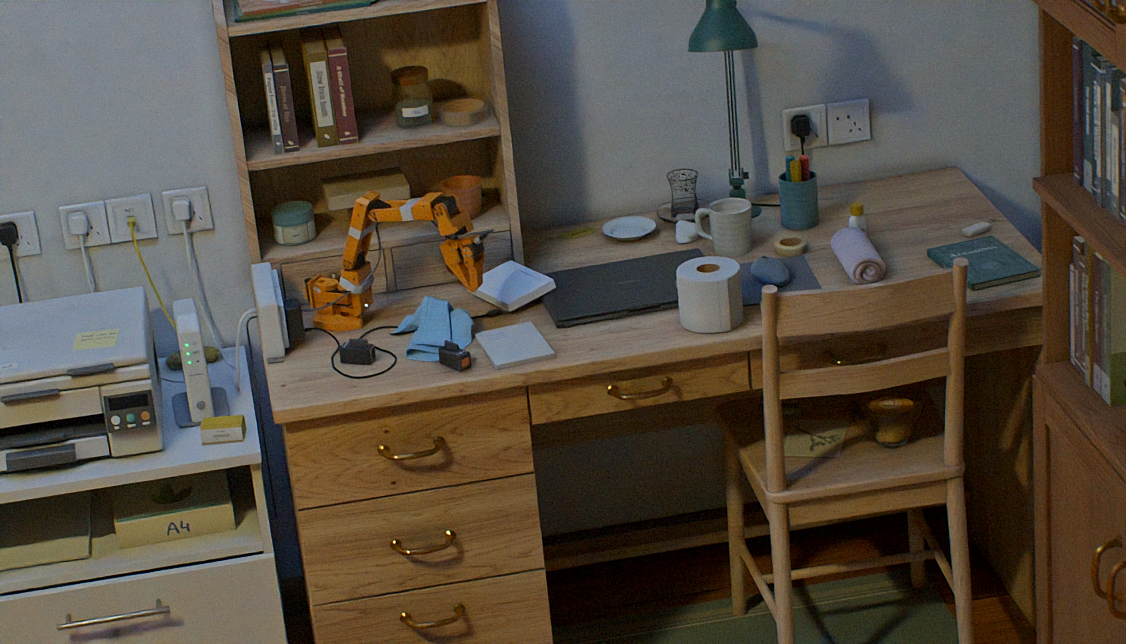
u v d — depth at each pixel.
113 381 4.417
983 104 4.966
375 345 4.462
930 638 4.821
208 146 4.732
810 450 4.599
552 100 4.812
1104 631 4.046
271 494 5.032
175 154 4.727
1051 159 4.026
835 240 4.599
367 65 4.707
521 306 4.561
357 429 4.331
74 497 4.761
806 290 4.277
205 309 4.857
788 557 4.514
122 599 4.530
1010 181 5.040
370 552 4.426
